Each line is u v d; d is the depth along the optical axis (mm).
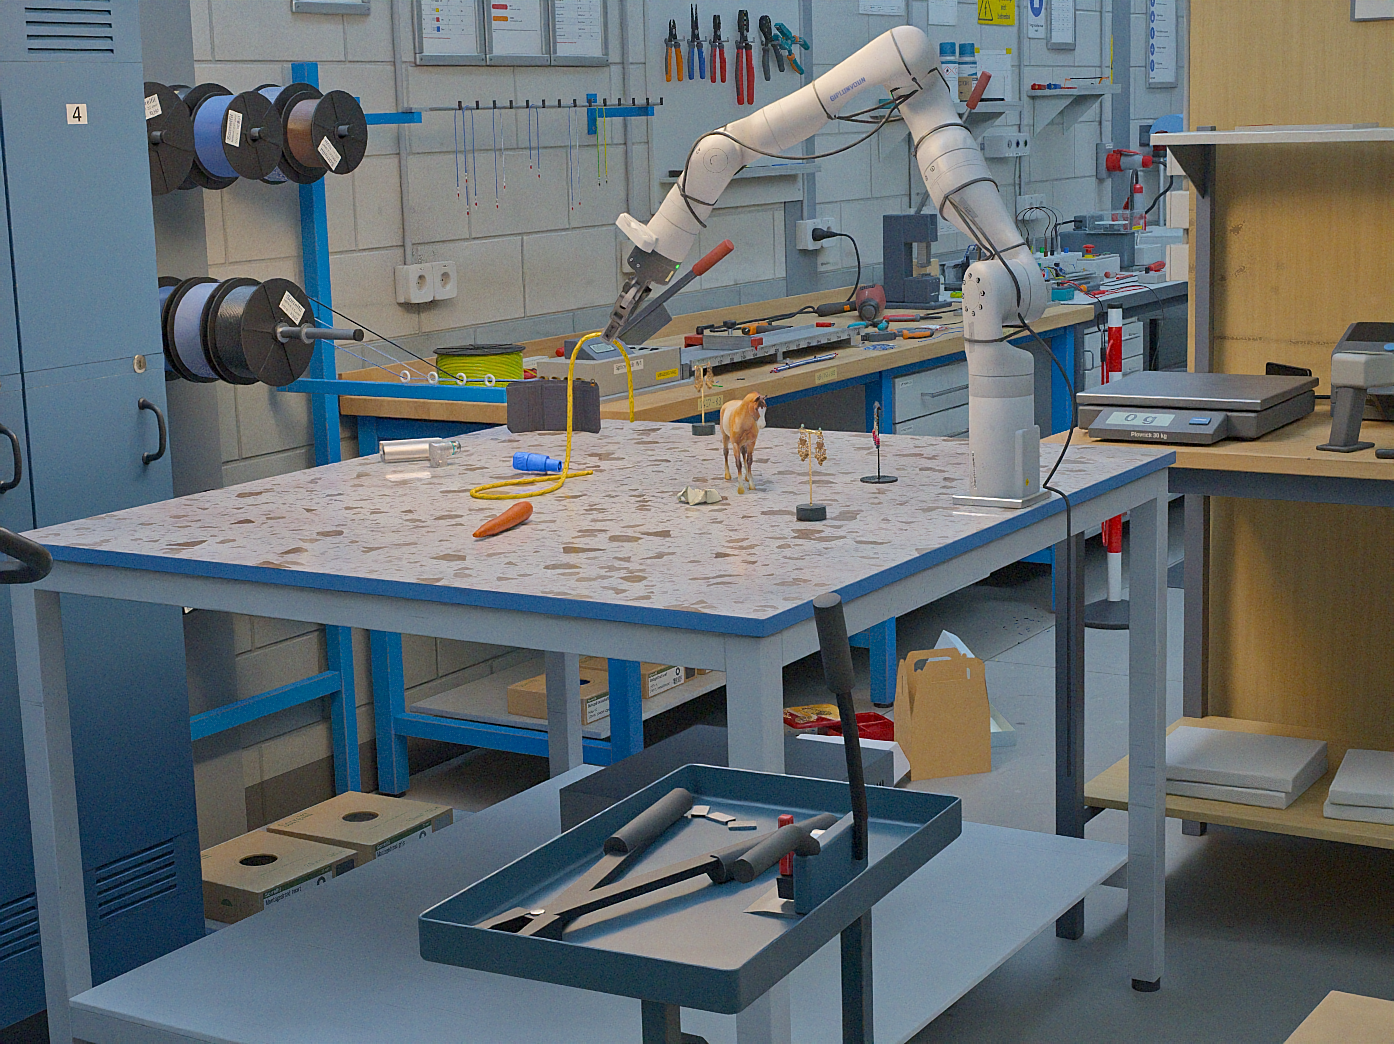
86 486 3546
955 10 7242
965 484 3350
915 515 3108
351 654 4812
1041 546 3195
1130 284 7101
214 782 4572
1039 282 3124
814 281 6565
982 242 3153
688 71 5850
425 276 4974
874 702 5589
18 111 3378
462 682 5266
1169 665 5920
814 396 5641
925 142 3258
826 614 1950
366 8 4795
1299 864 4354
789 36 6250
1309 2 4229
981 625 6442
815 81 3344
